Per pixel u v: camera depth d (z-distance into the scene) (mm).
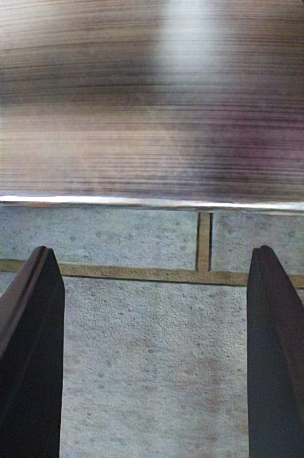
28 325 52
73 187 140
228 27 133
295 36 129
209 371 214
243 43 132
